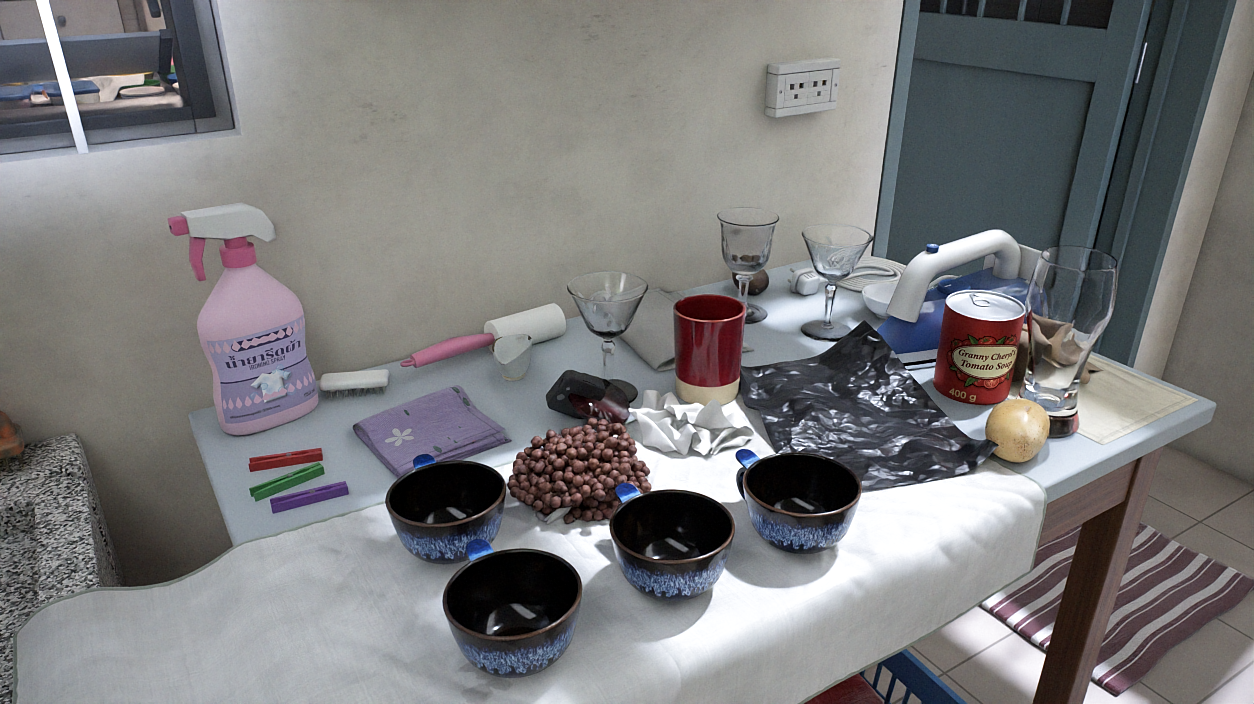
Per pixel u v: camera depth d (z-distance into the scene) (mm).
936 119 2497
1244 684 1710
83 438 1016
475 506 842
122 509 1070
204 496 1118
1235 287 2223
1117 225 2217
